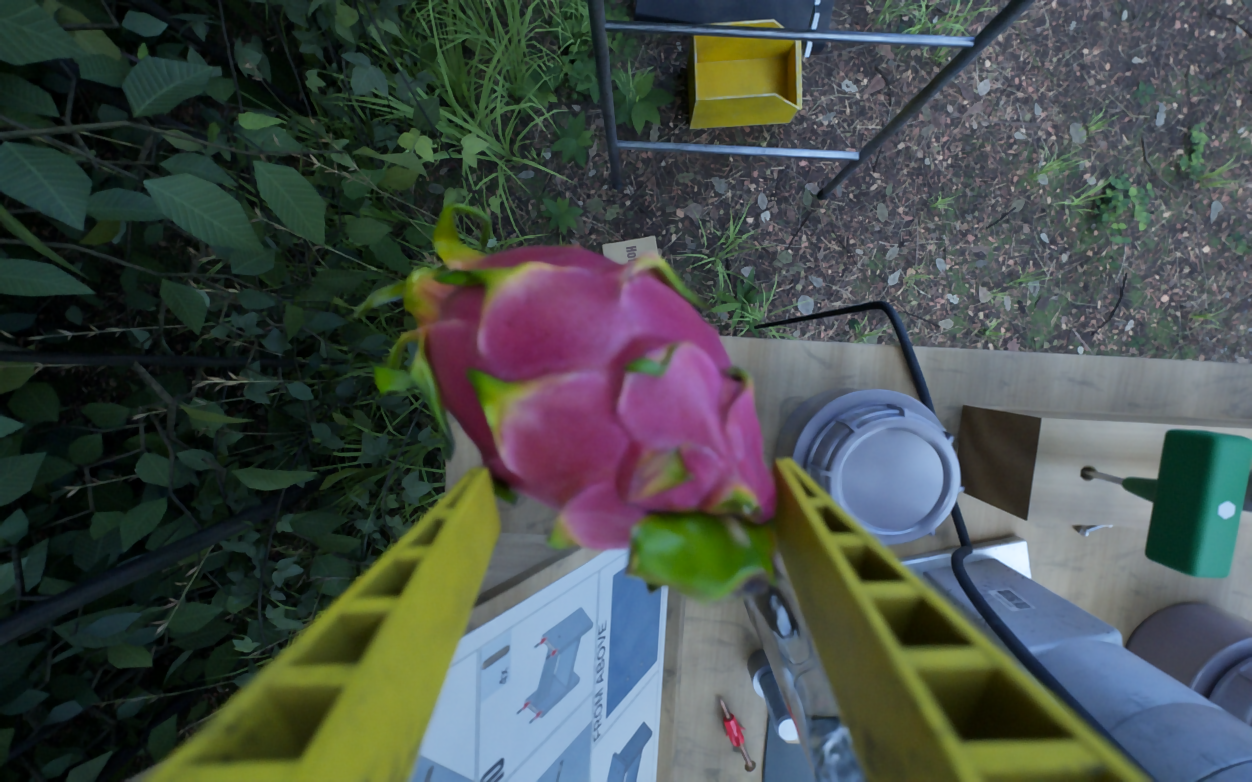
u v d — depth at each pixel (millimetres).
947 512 286
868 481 289
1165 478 241
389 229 718
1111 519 293
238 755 53
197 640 789
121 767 774
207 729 51
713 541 87
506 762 216
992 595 316
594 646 272
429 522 85
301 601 894
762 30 572
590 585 262
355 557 896
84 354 538
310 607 890
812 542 80
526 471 100
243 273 545
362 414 705
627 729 319
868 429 282
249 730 54
